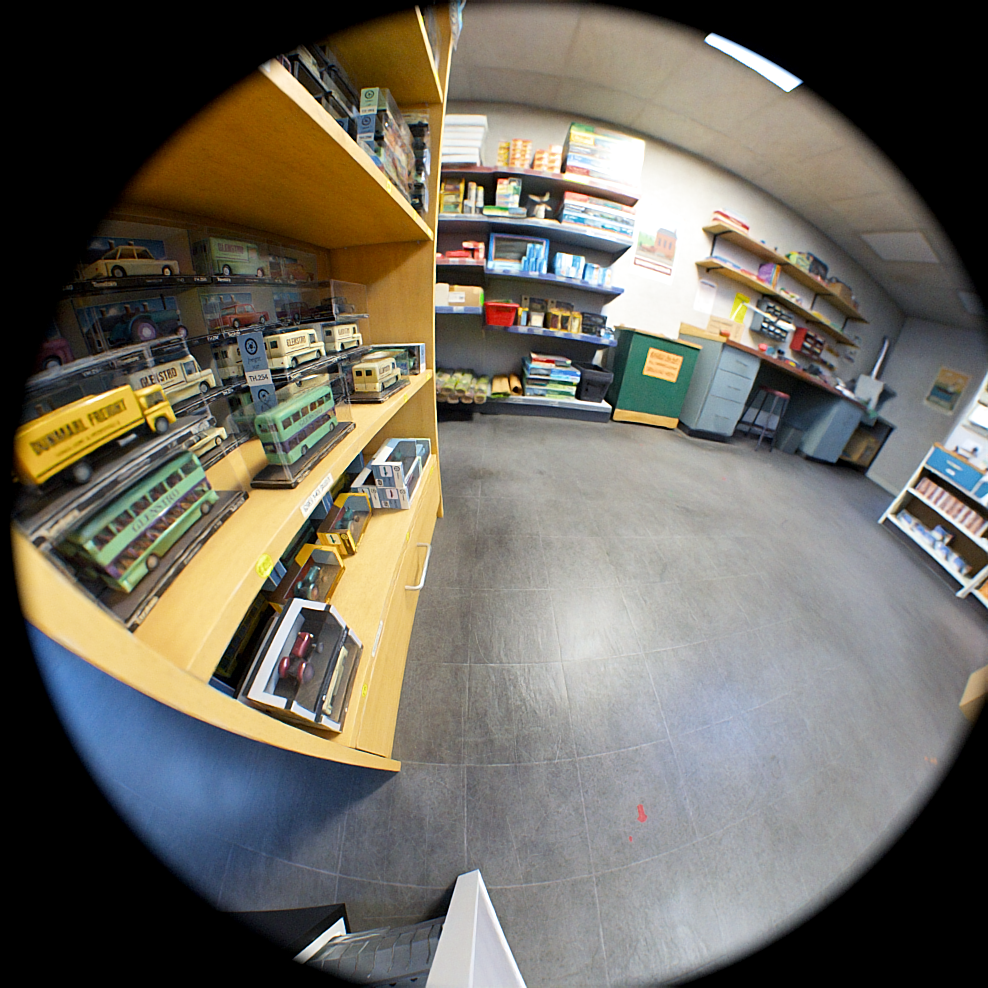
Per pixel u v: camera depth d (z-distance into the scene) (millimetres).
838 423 1976
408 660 577
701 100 628
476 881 217
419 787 366
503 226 1405
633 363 1815
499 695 539
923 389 1590
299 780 319
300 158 130
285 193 183
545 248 1469
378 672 366
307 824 262
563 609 740
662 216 1483
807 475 1920
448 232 1543
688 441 2007
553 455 1493
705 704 517
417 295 566
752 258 1603
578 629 692
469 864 268
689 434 2128
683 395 1968
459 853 281
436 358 2154
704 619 724
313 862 215
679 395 1968
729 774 377
